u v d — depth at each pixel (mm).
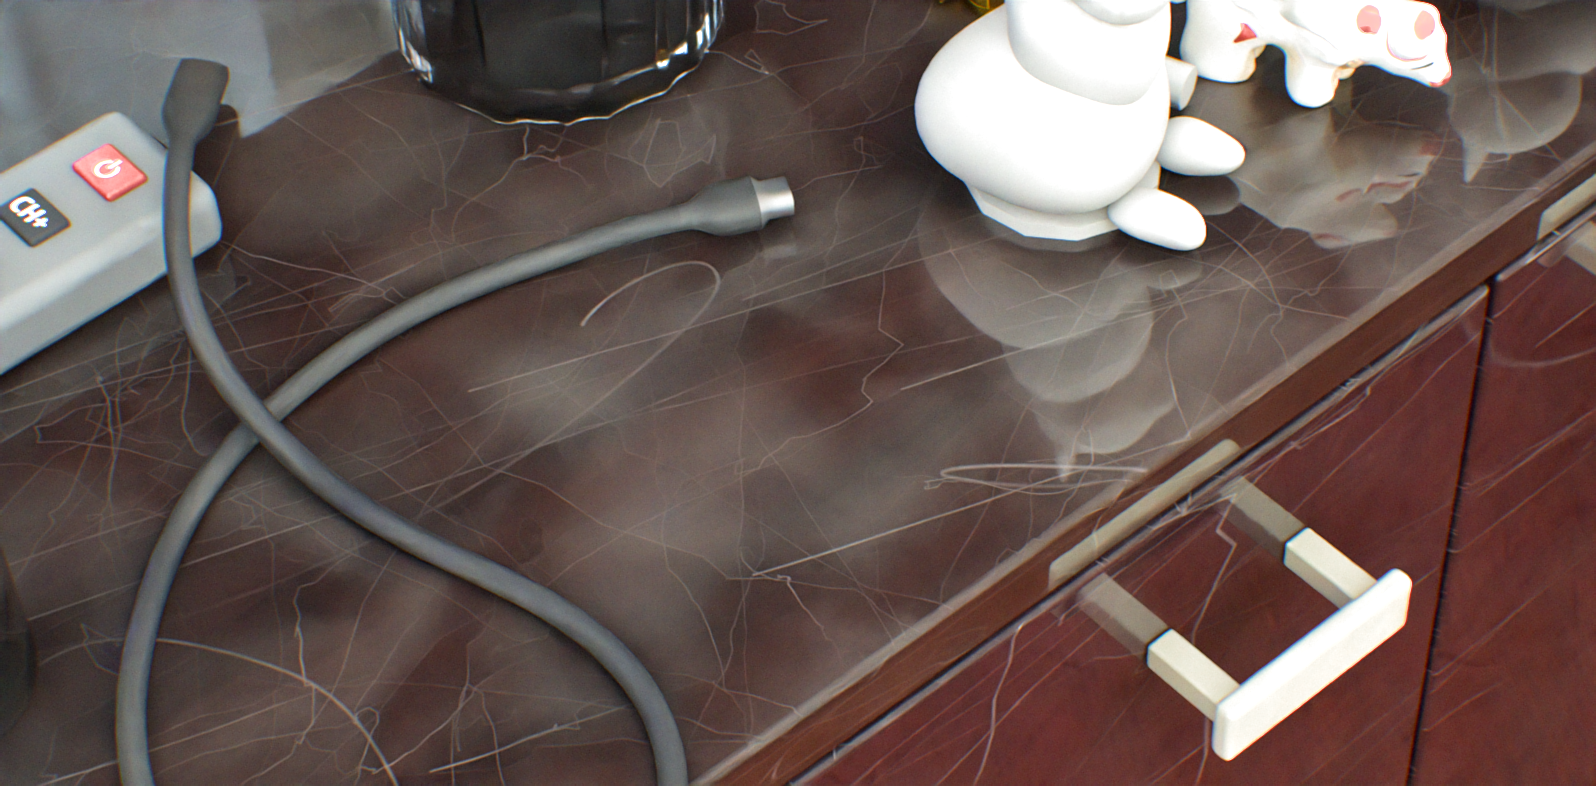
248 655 668
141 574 684
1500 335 774
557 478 697
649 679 653
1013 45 714
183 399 718
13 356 720
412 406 713
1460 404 781
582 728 652
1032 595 688
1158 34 708
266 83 788
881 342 721
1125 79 710
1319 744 843
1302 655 730
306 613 675
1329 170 752
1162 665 739
